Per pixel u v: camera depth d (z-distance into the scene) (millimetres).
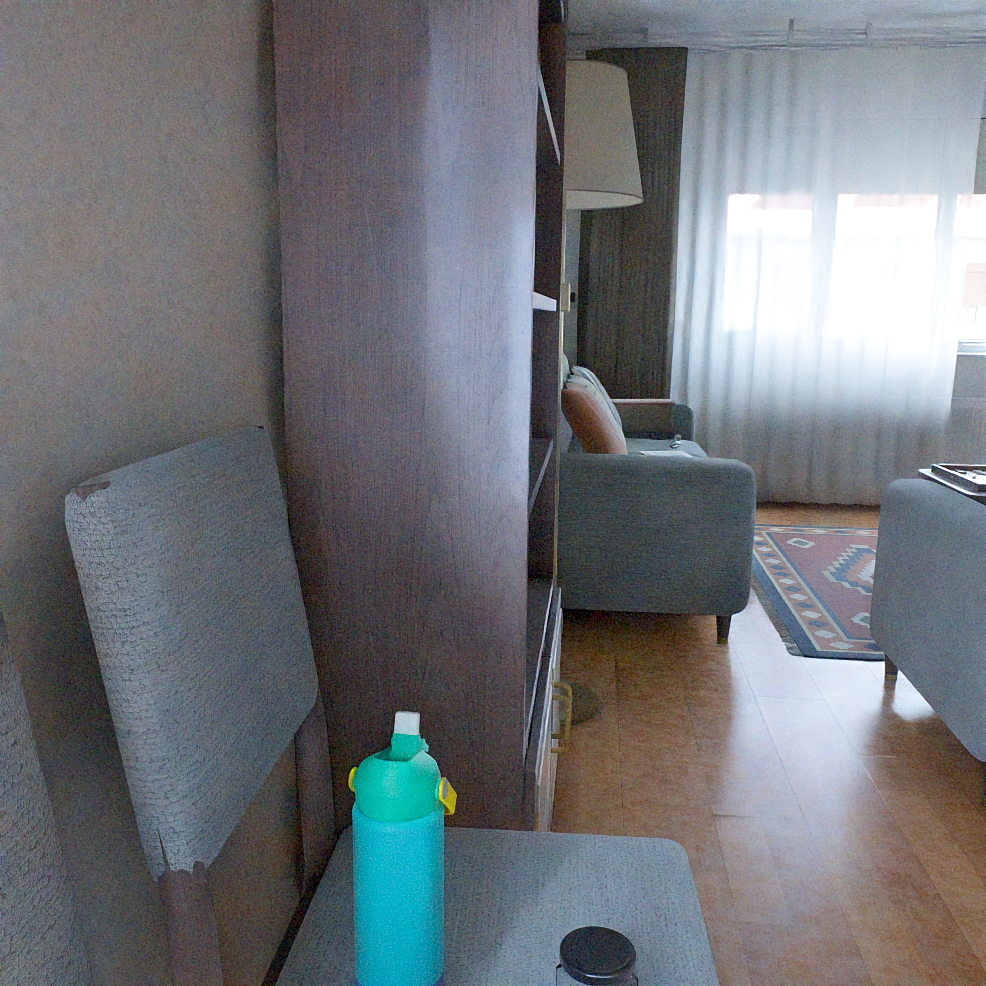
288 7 1051
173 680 683
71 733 730
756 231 5343
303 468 1150
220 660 768
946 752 2315
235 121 1015
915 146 4883
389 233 1085
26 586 665
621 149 2175
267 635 887
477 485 1130
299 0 1048
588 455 2999
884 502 2664
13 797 499
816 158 4957
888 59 4806
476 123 1052
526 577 1145
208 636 749
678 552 2962
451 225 1076
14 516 649
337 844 1057
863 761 2263
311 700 994
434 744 1200
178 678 688
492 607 1157
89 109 726
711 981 844
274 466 969
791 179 4988
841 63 4830
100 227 748
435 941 748
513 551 1140
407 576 1162
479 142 1055
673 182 4923
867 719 2501
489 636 1164
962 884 1774
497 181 1061
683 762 2246
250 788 798
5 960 478
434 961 750
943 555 2201
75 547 643
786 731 2422
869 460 5190
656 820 1986
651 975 840
